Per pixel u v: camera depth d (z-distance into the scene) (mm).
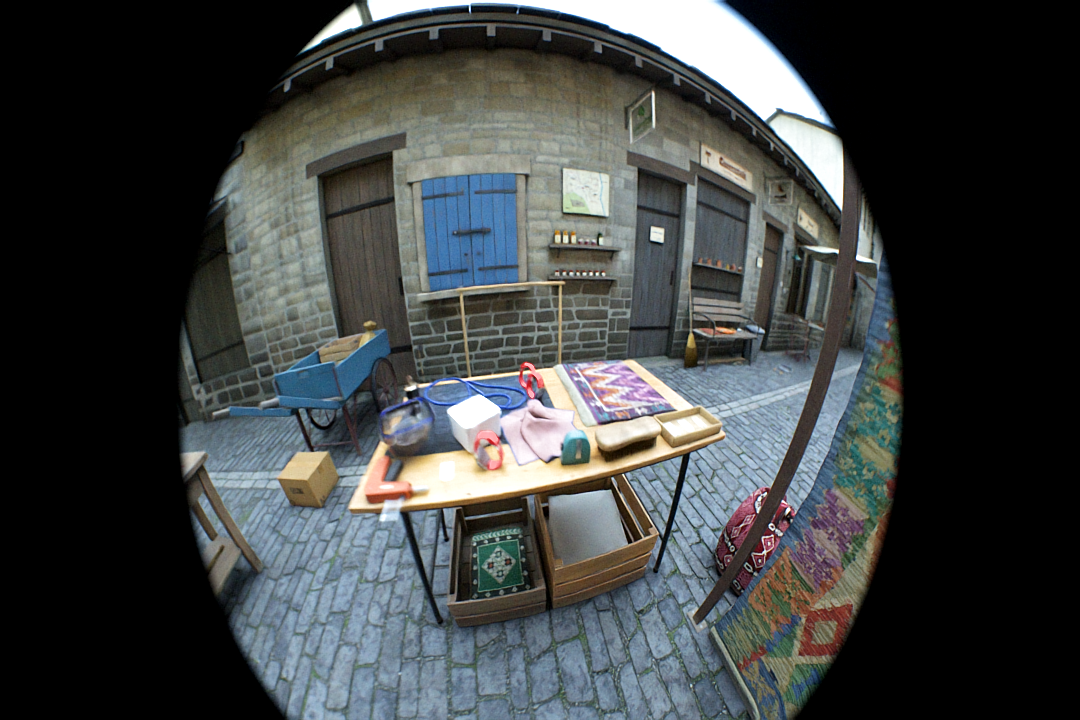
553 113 2002
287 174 1474
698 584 914
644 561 925
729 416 2106
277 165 1379
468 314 2629
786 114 4177
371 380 2003
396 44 1159
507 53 1643
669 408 744
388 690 581
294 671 482
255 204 1418
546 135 2085
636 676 663
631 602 911
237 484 1197
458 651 754
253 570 738
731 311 3293
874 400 226
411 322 2505
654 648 733
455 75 1642
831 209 2641
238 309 1727
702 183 2623
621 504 1174
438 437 658
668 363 3328
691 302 3288
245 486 1207
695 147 2348
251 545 852
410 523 605
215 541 595
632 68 1668
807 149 4014
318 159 1559
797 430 422
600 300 2911
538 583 830
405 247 2206
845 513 282
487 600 774
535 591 810
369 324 1992
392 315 2535
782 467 466
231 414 793
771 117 4818
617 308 2996
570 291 2790
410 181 1927
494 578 995
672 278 3137
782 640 385
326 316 2198
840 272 269
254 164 1228
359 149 1681
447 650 752
